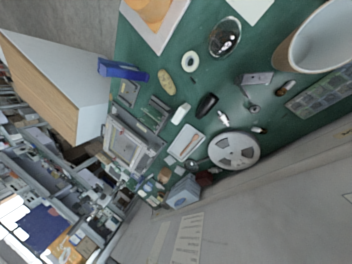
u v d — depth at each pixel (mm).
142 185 872
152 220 884
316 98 249
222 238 320
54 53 823
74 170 1670
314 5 204
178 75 363
